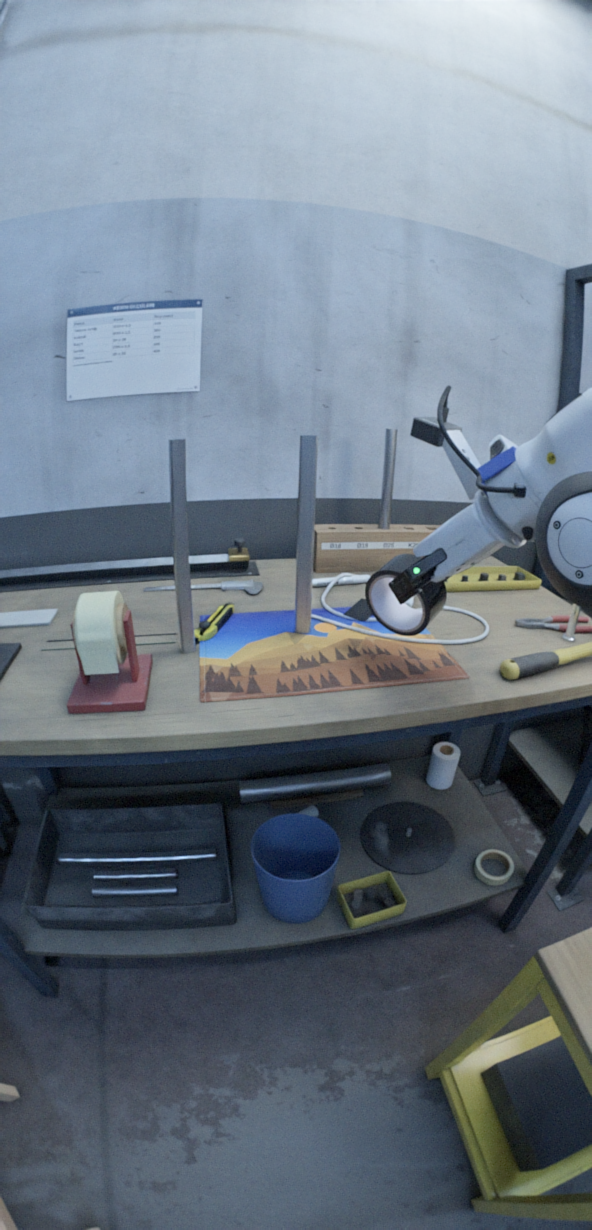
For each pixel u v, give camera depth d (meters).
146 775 1.293
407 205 0.791
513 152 0.739
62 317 0.754
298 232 0.786
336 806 1.235
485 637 0.759
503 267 0.896
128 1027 0.758
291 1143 0.549
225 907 0.836
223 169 0.679
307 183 0.731
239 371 0.906
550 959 0.409
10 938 0.675
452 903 0.942
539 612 0.872
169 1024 0.786
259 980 0.929
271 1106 0.628
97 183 0.626
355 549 1.005
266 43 0.506
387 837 1.126
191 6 0.397
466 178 0.770
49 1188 0.337
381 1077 0.699
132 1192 0.387
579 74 0.589
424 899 0.956
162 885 0.947
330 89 0.606
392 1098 0.650
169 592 0.879
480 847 1.096
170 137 0.609
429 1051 0.754
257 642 0.708
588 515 0.278
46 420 0.843
